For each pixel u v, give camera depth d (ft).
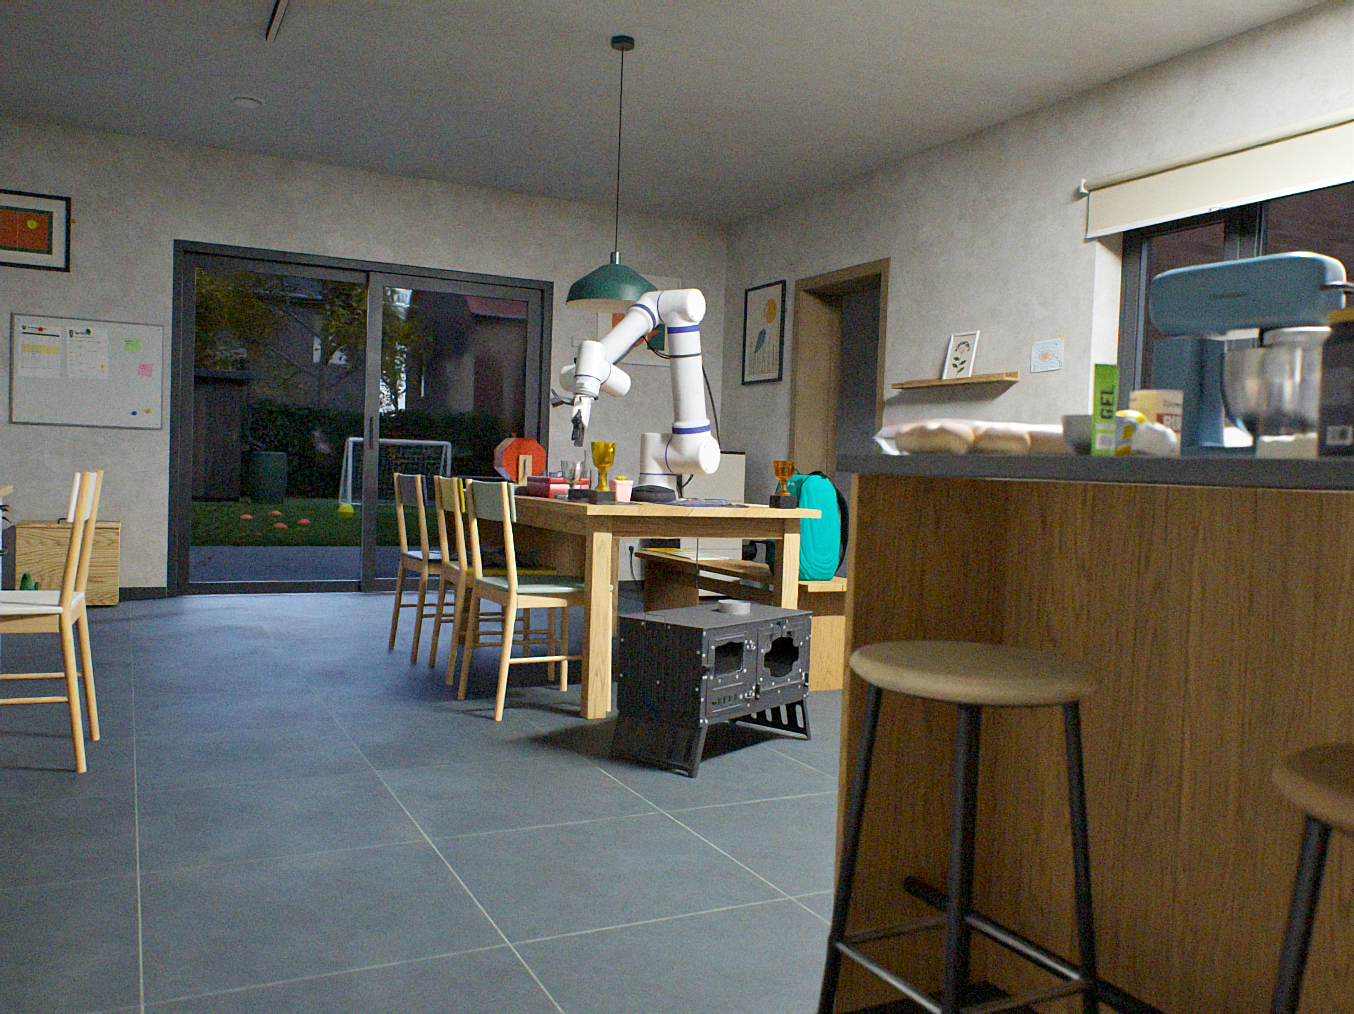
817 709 13.663
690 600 18.947
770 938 6.899
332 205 22.877
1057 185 17.415
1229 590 5.049
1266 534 4.889
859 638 5.905
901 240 20.916
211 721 11.941
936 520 6.099
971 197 19.193
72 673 9.839
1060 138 17.374
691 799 9.748
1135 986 5.479
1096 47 15.233
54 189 20.644
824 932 7.019
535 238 24.860
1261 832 4.887
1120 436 4.930
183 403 22.132
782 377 24.637
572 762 10.821
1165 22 14.327
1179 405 5.473
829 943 4.999
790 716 12.188
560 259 25.147
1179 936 5.256
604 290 15.059
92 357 21.018
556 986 6.162
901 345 20.866
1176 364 6.313
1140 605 5.490
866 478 5.875
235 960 6.334
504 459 16.880
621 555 26.182
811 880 7.909
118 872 7.586
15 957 6.269
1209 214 15.514
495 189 24.386
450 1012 5.828
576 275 25.338
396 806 9.252
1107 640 5.671
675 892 7.594
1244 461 3.738
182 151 21.577
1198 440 6.248
